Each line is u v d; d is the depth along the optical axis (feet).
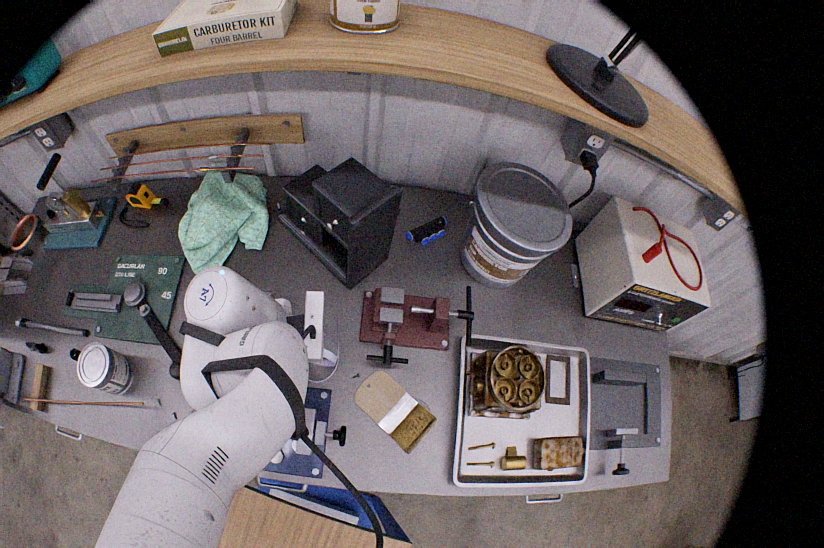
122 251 2.618
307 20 1.186
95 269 2.584
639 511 4.703
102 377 2.021
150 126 2.160
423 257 2.567
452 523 4.851
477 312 2.462
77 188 2.916
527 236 1.873
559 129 1.904
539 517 4.816
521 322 2.444
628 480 2.122
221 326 1.270
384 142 2.396
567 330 2.428
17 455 4.987
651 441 2.158
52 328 2.399
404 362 2.132
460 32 1.171
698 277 1.823
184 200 2.725
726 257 2.349
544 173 2.357
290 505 2.342
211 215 2.416
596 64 1.038
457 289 2.505
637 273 1.811
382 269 2.542
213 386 1.203
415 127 2.207
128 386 2.324
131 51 1.204
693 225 2.144
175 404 2.310
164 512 0.681
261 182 2.664
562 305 2.478
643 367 2.314
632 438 2.174
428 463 2.214
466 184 2.613
